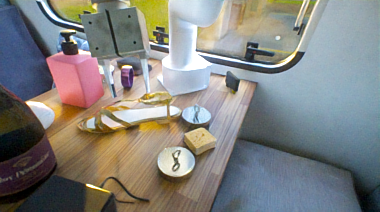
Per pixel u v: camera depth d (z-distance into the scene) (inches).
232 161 28.64
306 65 26.57
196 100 25.48
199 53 32.27
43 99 24.48
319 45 25.13
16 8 41.80
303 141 31.58
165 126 21.42
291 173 27.15
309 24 24.41
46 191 13.30
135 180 16.33
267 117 31.97
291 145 32.68
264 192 24.62
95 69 23.23
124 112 22.25
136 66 30.67
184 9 20.73
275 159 28.97
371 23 22.84
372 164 29.51
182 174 16.02
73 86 22.10
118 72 30.57
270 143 34.00
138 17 18.11
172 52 25.29
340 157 30.64
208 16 19.70
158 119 21.28
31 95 40.19
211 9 19.33
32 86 40.60
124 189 14.70
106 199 12.86
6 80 38.03
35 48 42.61
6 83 37.90
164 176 16.25
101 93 25.01
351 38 23.87
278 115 31.11
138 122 20.98
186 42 24.18
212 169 17.38
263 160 28.90
